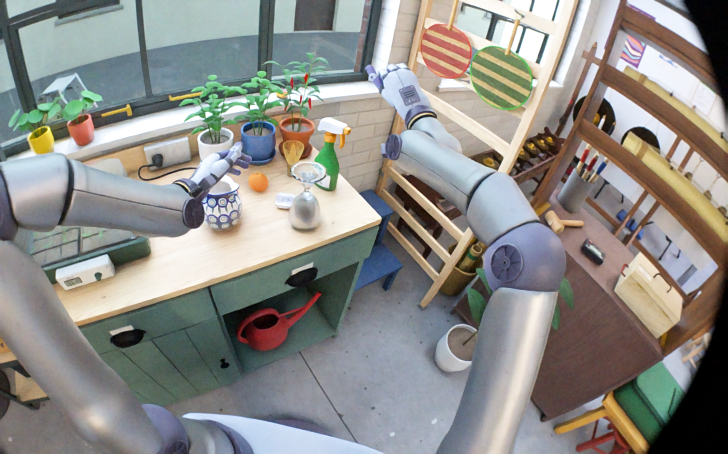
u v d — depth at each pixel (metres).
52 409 0.883
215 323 0.794
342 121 1.314
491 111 1.911
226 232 0.793
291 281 0.825
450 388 1.272
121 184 0.310
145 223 0.345
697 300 0.537
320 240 0.809
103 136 0.838
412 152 0.465
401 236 1.667
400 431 1.111
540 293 0.253
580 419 0.896
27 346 0.177
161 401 0.983
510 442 0.236
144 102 0.927
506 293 0.272
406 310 1.611
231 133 0.953
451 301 1.670
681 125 0.472
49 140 0.717
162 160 0.920
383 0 1.113
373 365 1.361
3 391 0.690
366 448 0.471
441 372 1.339
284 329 1.264
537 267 0.254
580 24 1.931
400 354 1.412
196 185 0.522
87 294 0.586
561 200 1.151
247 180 0.960
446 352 1.254
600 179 3.107
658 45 0.467
